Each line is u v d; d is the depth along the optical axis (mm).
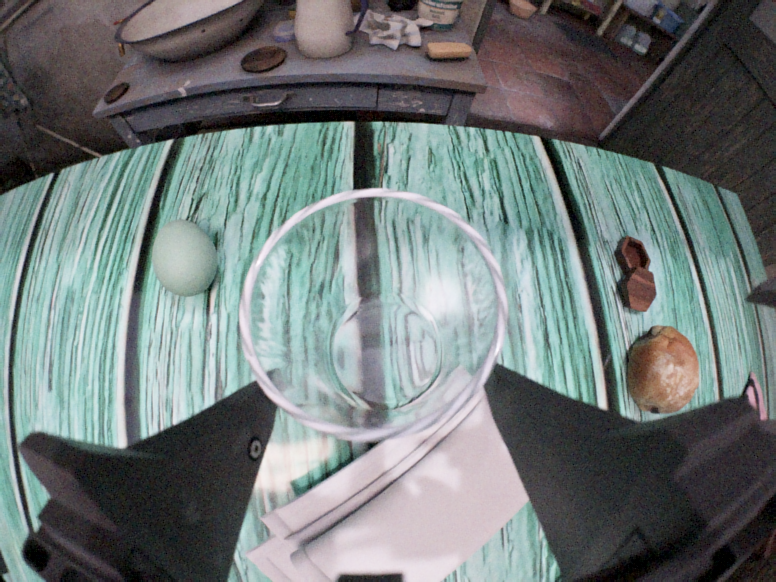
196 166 292
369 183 309
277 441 225
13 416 159
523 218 322
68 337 212
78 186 264
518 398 80
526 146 360
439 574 161
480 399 230
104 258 245
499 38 1674
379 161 320
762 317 359
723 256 376
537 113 1429
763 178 517
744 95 506
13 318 196
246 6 406
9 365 177
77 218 252
